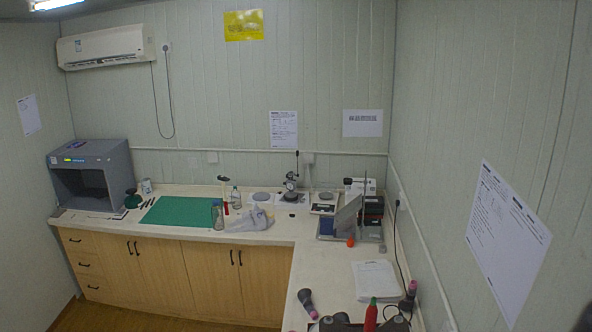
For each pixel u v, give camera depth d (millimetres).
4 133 1962
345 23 2344
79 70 2596
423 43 1655
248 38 2430
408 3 1925
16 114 2070
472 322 980
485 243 951
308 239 2272
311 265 2022
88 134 2828
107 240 2442
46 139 2439
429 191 1580
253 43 2445
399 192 2109
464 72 1137
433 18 1460
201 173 2887
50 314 2358
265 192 2853
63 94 2624
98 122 2774
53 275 2466
